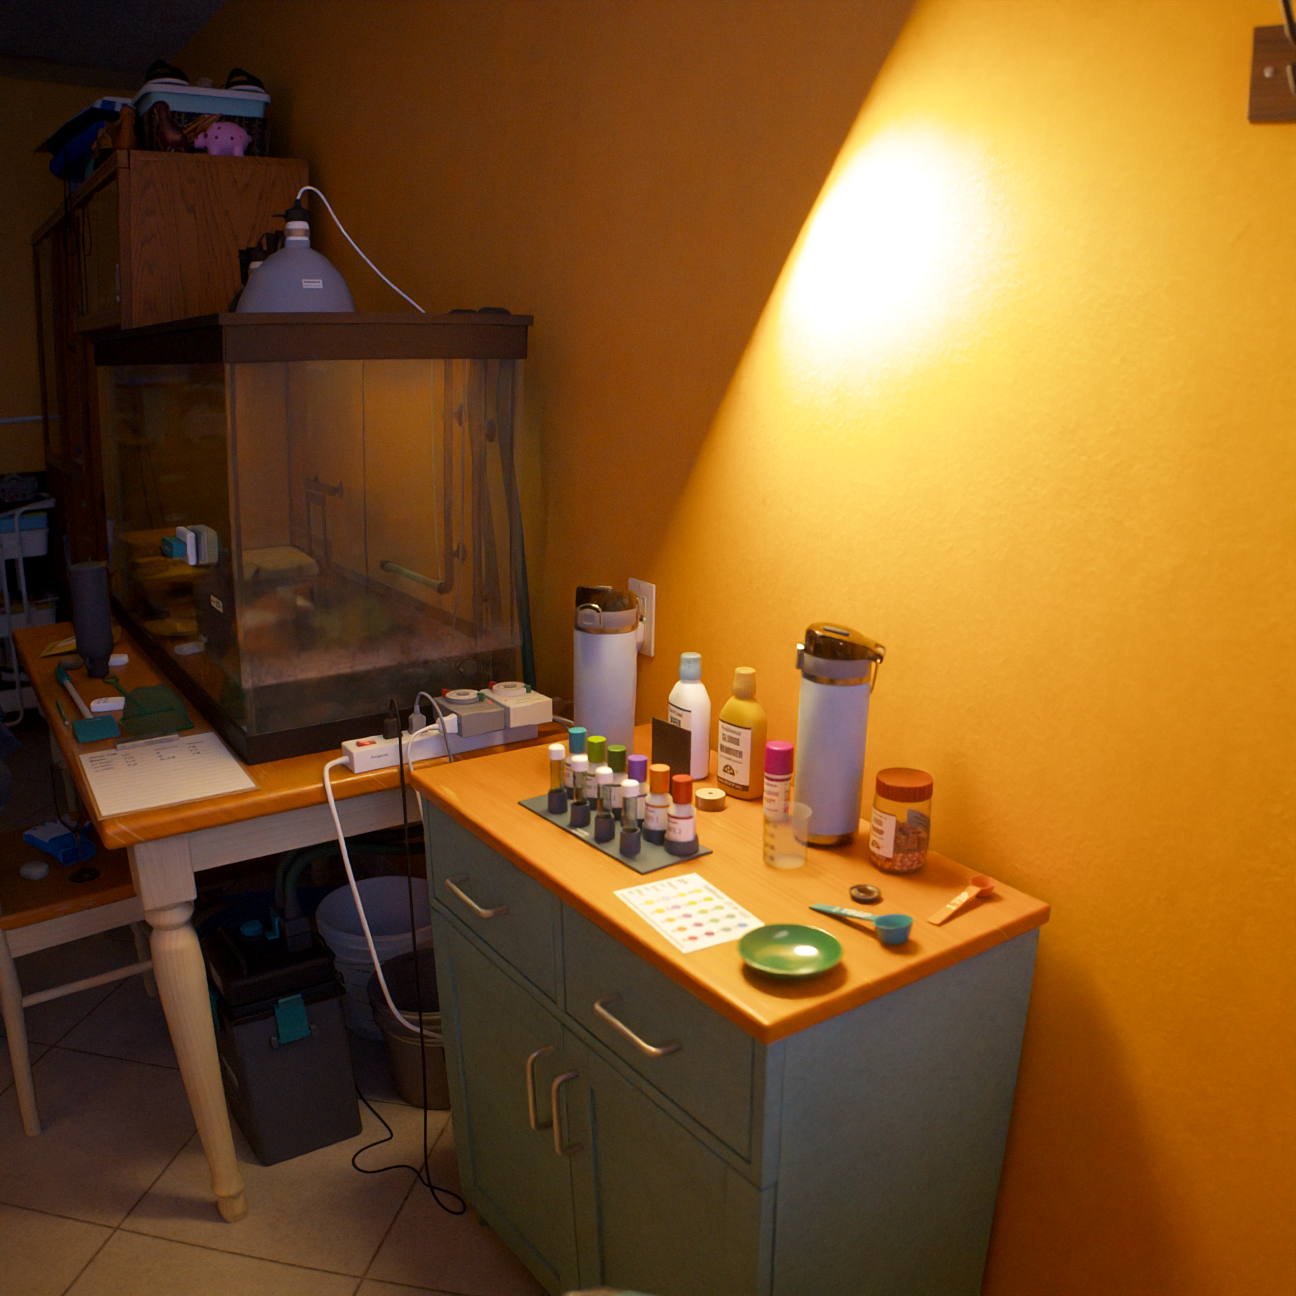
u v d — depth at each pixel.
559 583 1.937
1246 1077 1.123
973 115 1.135
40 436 3.841
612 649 1.446
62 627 2.284
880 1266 1.259
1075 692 1.198
